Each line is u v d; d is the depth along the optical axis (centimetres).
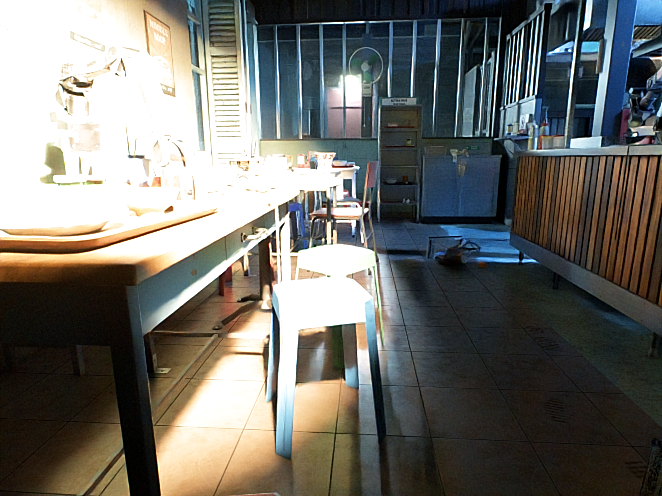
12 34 175.8
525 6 536.4
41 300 51.0
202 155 217.9
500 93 554.7
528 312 236.0
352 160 588.1
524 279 299.2
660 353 186.0
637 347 192.0
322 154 334.2
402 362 179.7
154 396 155.4
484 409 145.9
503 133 543.1
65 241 48.7
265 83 808.2
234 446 128.1
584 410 144.8
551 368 173.6
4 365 174.0
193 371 173.5
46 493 110.6
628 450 125.0
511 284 287.8
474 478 114.6
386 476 115.6
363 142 581.5
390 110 567.7
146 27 281.5
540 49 432.8
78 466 120.3
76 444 129.6
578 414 142.6
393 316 231.7
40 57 191.0
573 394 154.6
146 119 284.8
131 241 57.2
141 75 104.4
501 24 536.8
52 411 146.7
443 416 142.1
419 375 168.9
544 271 319.5
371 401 151.2
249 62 560.7
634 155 186.7
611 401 150.0
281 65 798.7
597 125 334.1
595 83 762.7
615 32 313.1
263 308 230.9
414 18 544.1
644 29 484.7
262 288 230.0
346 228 520.2
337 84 798.2
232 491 110.8
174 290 63.3
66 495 109.9
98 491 111.2
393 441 129.8
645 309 176.6
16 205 92.2
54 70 200.3
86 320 51.2
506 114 532.3
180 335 168.6
